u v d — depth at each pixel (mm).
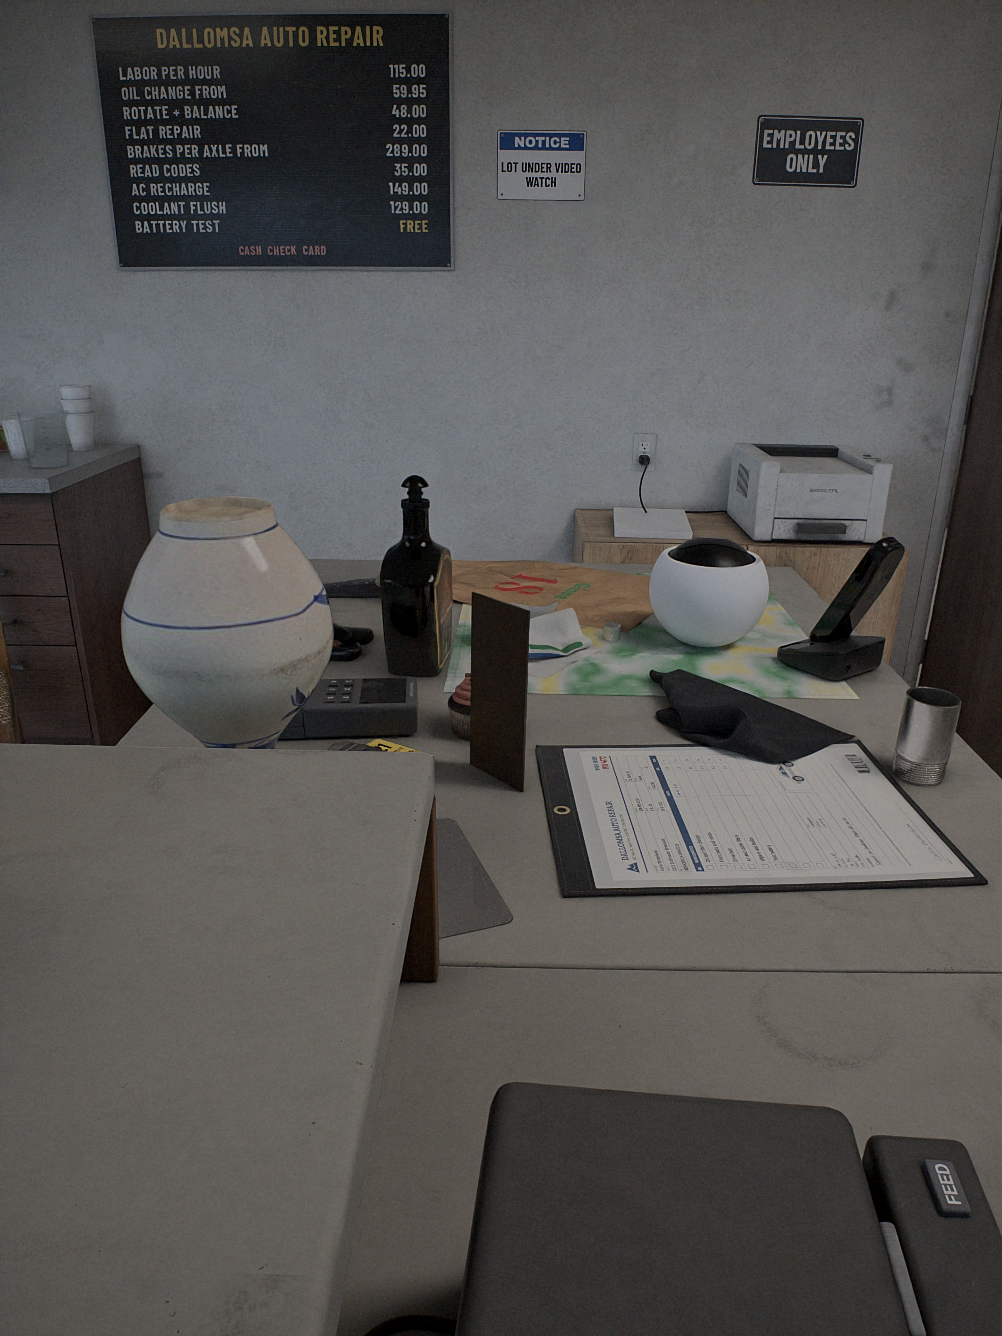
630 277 2664
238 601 621
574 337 2730
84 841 449
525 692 788
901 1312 276
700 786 832
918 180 2550
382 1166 462
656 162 2548
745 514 2608
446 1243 423
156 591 622
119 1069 315
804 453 2724
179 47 2449
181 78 2478
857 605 1080
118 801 485
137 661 637
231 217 2611
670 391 2784
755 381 2768
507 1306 275
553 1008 570
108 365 2780
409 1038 545
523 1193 312
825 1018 563
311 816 474
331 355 2761
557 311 2703
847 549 2496
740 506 2669
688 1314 273
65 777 509
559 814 784
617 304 2693
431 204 2592
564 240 2629
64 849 442
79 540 2486
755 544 2516
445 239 2626
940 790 833
